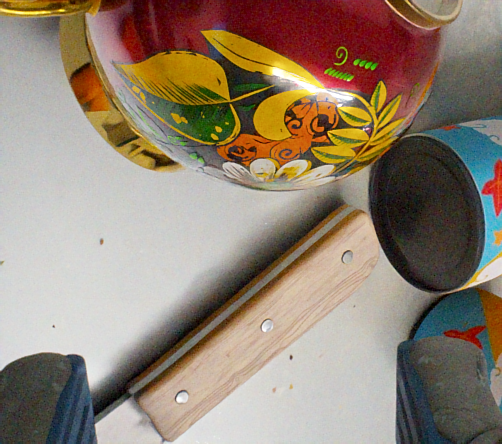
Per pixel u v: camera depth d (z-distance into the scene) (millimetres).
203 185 459
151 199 444
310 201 498
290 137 324
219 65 310
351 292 496
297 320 481
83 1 328
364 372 546
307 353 518
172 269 458
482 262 470
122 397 445
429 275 498
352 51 317
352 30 315
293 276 473
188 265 463
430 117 536
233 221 473
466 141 480
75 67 361
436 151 481
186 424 457
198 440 487
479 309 550
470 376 158
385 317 547
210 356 456
